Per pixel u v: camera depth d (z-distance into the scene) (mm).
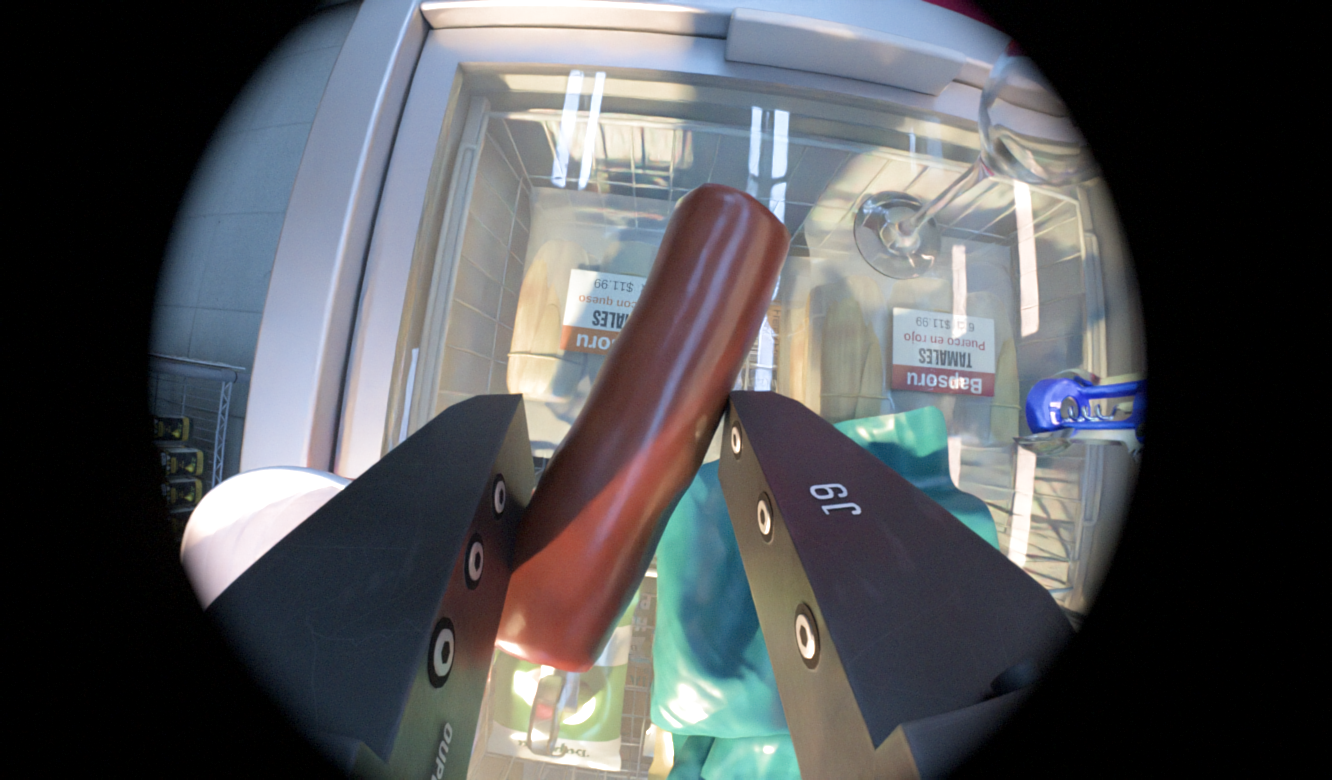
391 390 250
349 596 50
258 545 122
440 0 251
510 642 77
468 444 79
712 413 92
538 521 85
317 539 58
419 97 266
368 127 242
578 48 267
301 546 57
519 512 91
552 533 83
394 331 251
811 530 62
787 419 88
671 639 179
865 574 55
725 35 265
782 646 63
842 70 257
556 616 78
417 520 62
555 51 267
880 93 262
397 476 71
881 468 74
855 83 263
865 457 77
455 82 269
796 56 252
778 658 64
